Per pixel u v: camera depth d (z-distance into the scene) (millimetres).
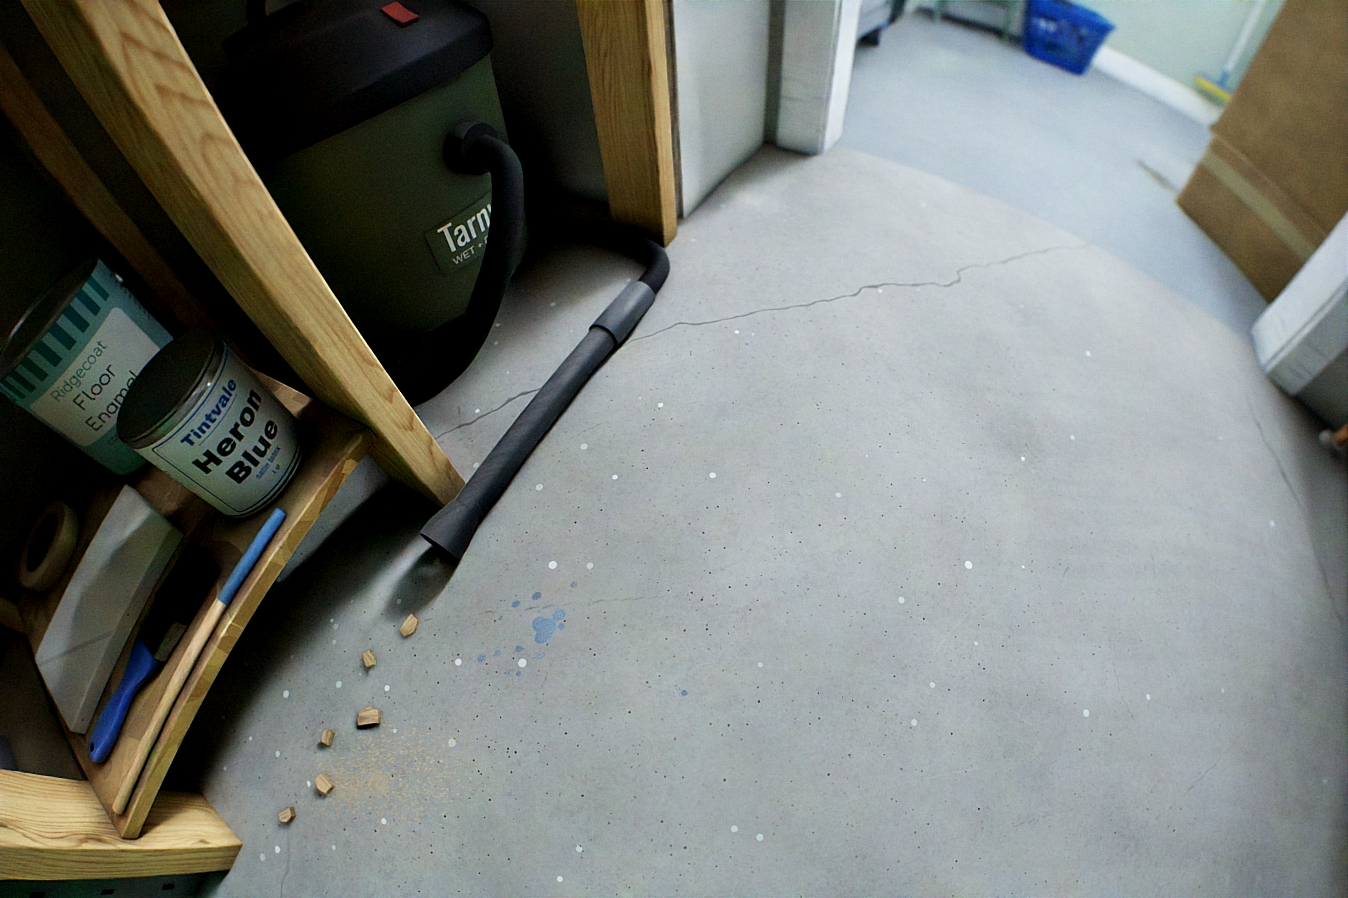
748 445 532
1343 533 422
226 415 299
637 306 584
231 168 187
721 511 505
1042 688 411
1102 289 622
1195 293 628
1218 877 305
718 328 602
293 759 433
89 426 336
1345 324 367
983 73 1066
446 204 429
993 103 945
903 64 1054
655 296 633
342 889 383
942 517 486
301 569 516
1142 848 337
